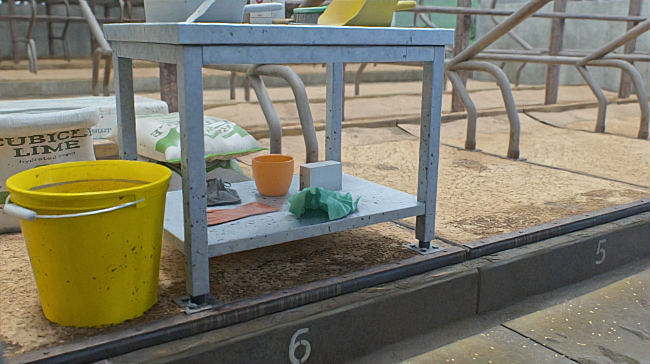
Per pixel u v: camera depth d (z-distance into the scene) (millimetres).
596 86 3855
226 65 2804
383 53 1481
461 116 4001
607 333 1713
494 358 1571
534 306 1851
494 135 3722
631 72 3647
